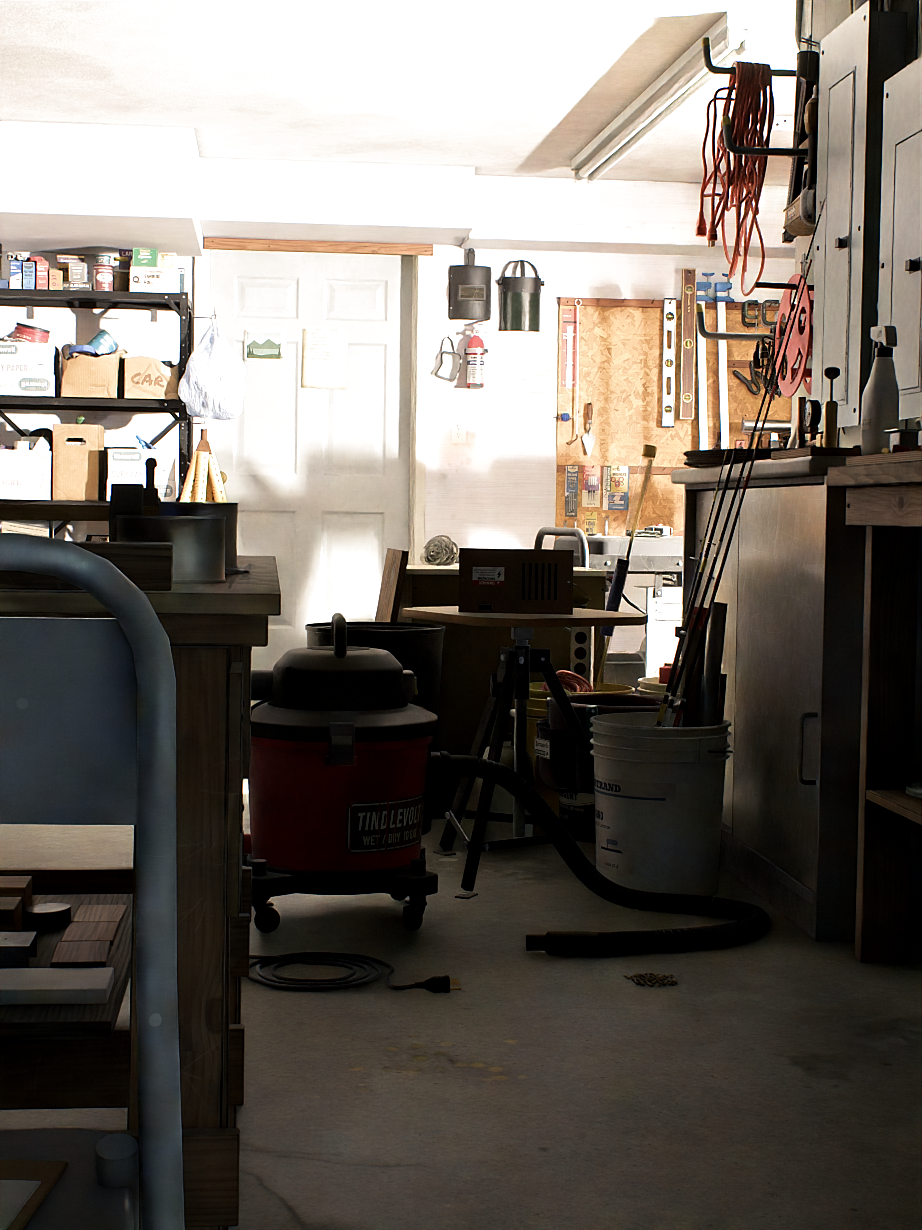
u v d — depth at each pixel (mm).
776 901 3864
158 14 5807
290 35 6038
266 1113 2505
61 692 1085
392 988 3155
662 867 3928
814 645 3620
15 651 1082
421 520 8853
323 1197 2201
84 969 1990
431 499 8870
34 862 4255
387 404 8921
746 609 4137
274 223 8235
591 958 3412
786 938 3599
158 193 7520
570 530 5462
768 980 3269
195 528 1682
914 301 3952
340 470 8921
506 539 8917
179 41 6137
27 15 5842
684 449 8972
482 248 8803
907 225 4000
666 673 5038
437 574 4915
